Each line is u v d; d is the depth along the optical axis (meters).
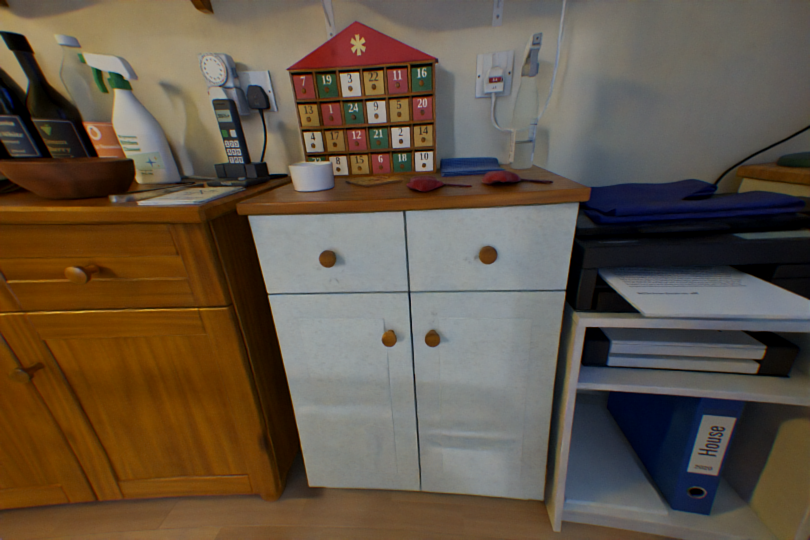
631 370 0.733
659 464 0.874
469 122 0.897
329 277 0.666
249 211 0.616
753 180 0.852
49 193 0.667
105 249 0.661
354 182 0.753
